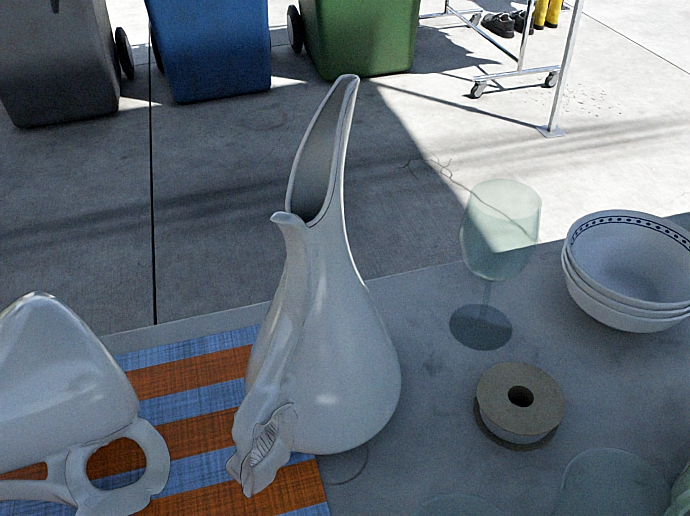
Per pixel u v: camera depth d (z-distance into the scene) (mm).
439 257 1809
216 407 544
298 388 463
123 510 444
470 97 2642
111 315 1655
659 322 537
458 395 550
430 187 2100
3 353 421
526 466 492
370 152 2295
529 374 532
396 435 519
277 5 3721
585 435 513
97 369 433
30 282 1771
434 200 2039
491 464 495
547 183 2102
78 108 2509
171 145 2382
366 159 2256
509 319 621
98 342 443
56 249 1890
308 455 504
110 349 604
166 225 1971
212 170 2227
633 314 539
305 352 453
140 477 467
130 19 3616
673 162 2192
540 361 577
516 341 598
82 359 429
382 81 2793
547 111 2524
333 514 466
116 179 2200
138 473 494
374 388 480
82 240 1922
